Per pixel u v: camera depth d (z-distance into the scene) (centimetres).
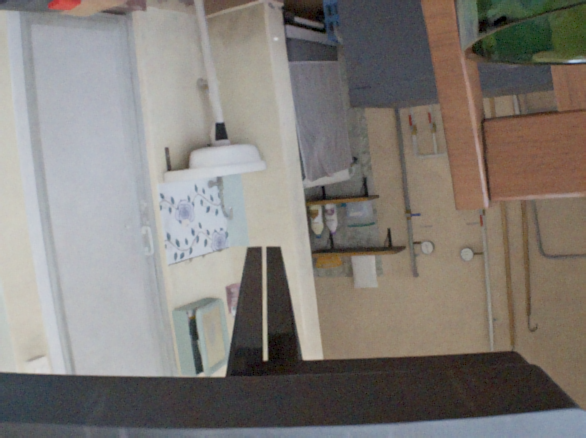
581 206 332.1
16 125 215.4
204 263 302.1
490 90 127.5
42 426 8.7
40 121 232.8
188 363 279.1
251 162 280.2
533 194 54.0
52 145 237.4
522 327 356.9
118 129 268.0
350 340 415.9
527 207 348.0
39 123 232.2
